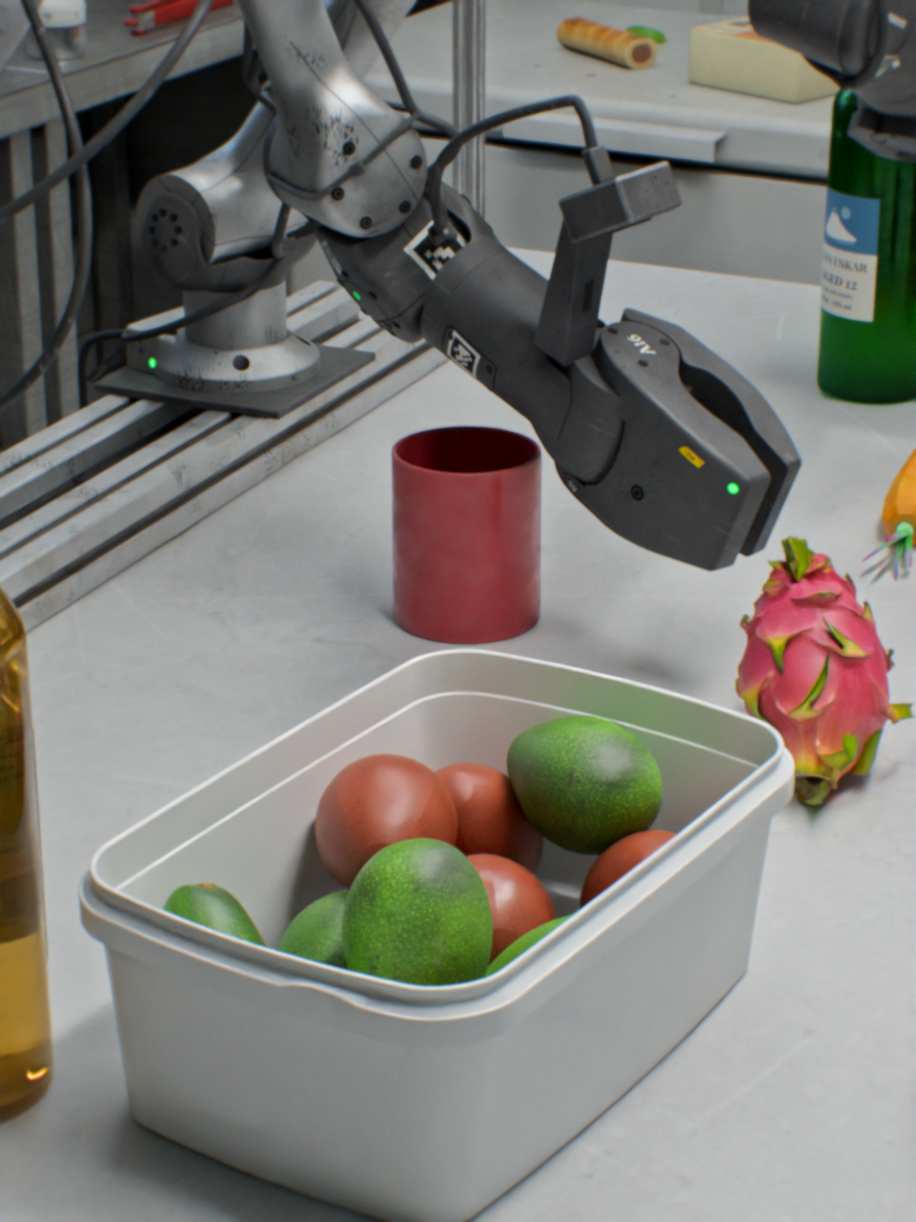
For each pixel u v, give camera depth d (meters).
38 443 1.727
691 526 1.443
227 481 1.740
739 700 1.480
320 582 1.629
